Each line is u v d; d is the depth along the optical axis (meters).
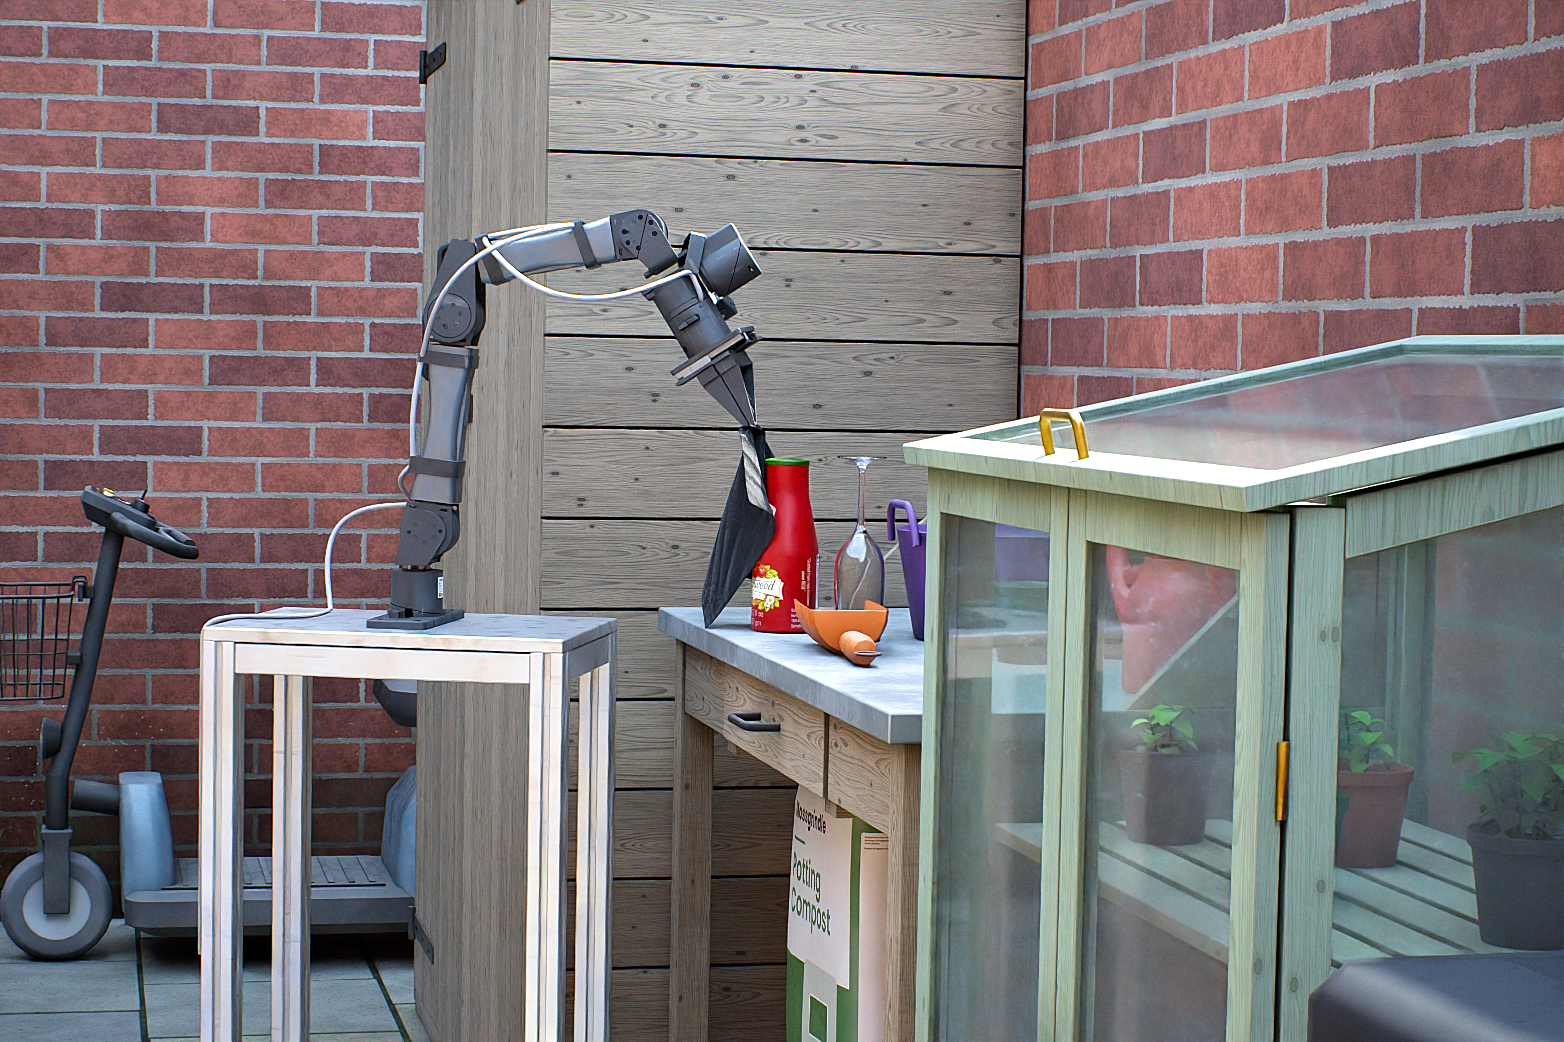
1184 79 3.478
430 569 3.642
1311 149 3.115
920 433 4.061
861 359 4.025
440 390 3.603
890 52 4.010
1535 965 1.599
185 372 6.221
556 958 3.489
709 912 3.857
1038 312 4.010
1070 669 2.243
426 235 5.318
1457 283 2.779
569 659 3.502
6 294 6.129
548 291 3.474
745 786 4.025
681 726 3.834
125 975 5.682
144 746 6.247
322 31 6.245
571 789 3.985
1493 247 2.707
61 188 6.141
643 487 3.967
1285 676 1.893
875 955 3.567
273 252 6.248
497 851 4.347
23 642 6.177
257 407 6.260
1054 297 3.944
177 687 6.255
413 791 5.842
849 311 4.018
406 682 5.789
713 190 3.965
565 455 3.941
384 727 6.360
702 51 3.951
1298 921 1.894
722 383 3.577
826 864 3.641
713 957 4.027
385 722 6.360
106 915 5.802
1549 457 1.915
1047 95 3.977
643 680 3.982
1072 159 3.875
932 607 2.610
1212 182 3.390
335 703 6.333
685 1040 3.859
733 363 3.568
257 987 5.603
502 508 4.317
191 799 6.275
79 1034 5.185
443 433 3.606
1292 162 3.164
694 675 3.773
